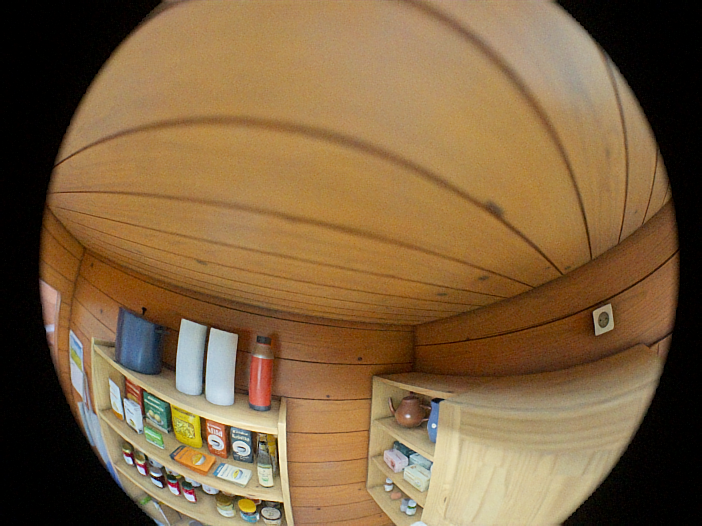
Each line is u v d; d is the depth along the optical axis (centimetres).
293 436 58.2
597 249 17.9
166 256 31.6
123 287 43.2
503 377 41.3
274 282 42.3
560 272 30.8
